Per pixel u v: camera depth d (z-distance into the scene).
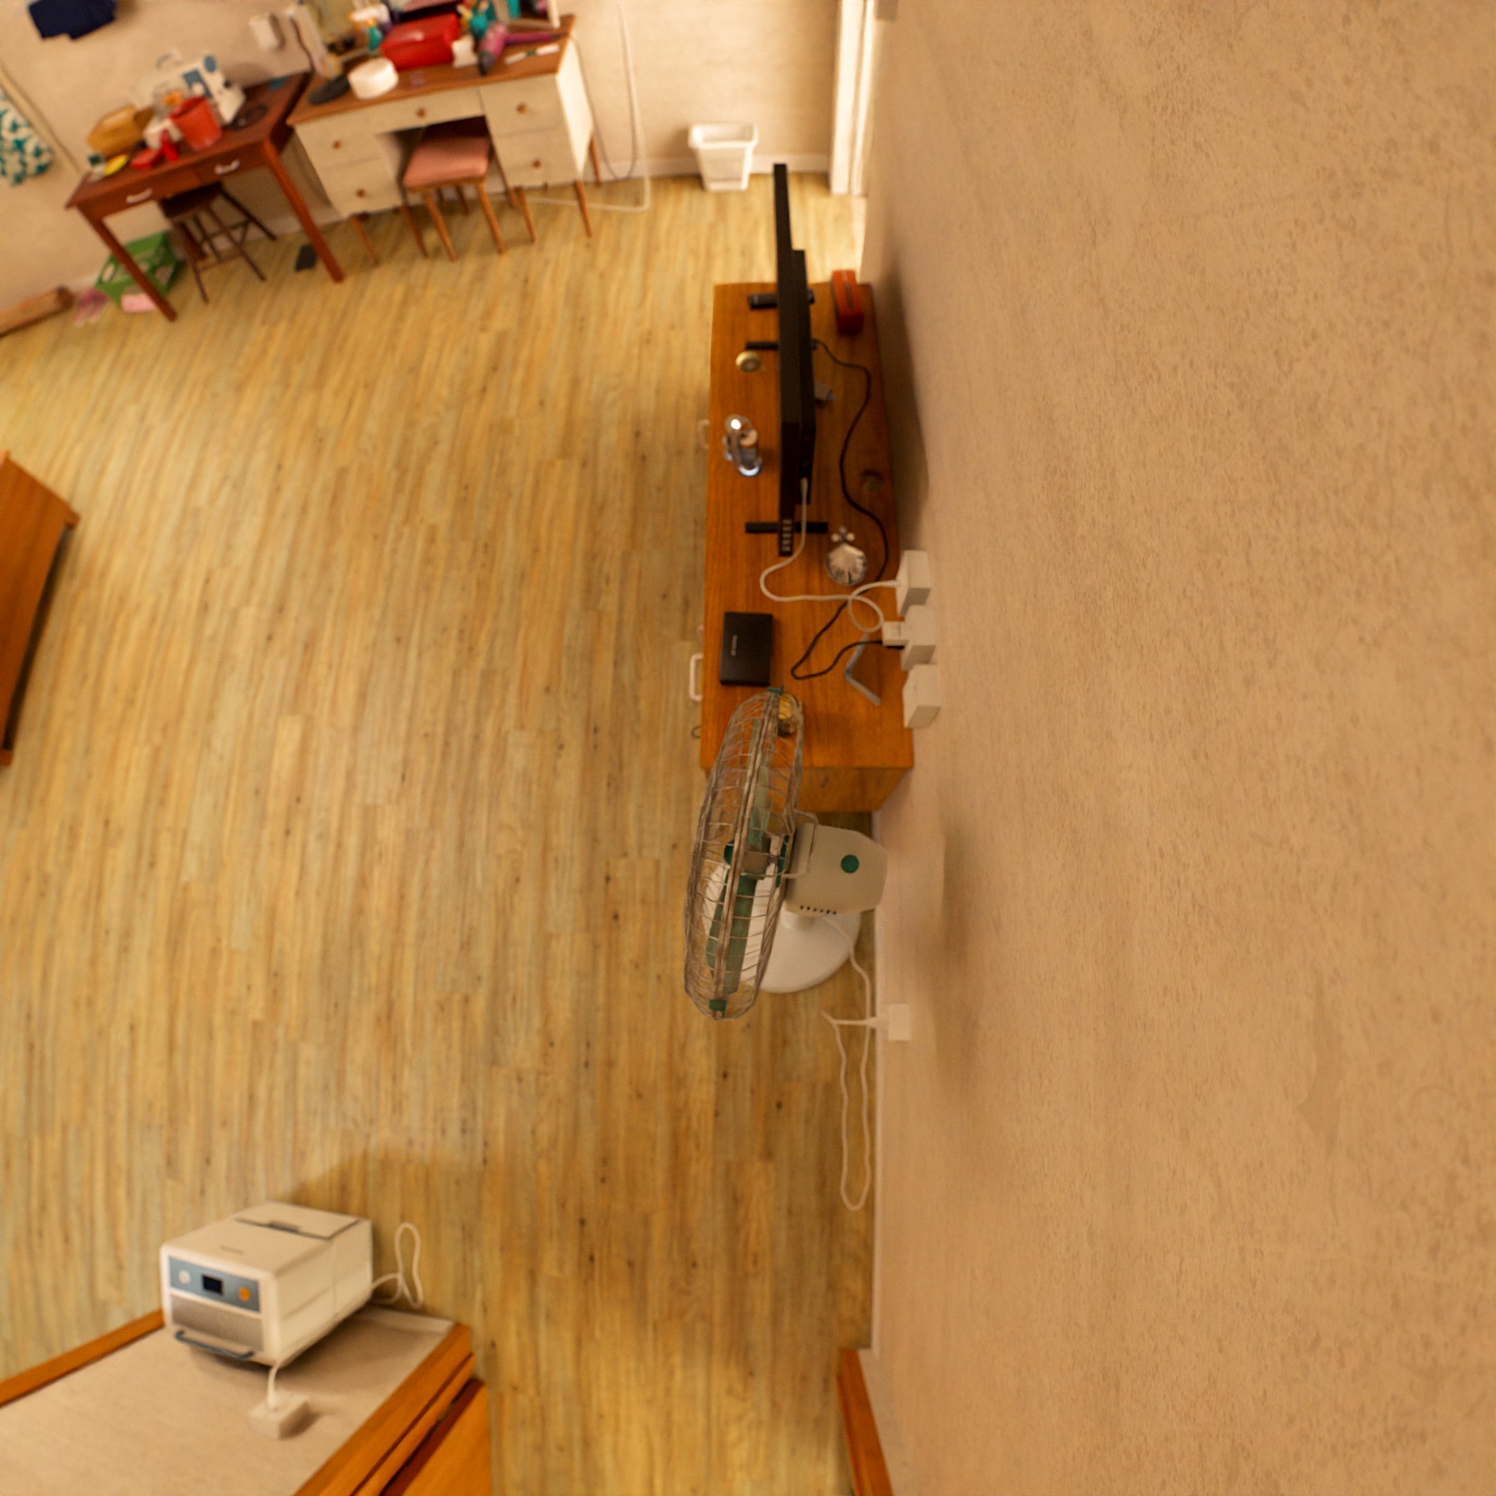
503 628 2.230
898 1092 1.584
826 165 2.725
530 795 2.090
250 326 2.692
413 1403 1.334
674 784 2.081
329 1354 1.434
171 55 1.791
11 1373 1.608
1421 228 0.225
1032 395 0.760
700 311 2.541
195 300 2.785
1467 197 0.196
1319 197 0.285
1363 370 0.284
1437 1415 0.192
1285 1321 0.310
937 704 1.264
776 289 1.274
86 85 1.926
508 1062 1.900
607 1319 1.707
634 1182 1.806
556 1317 1.710
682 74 2.337
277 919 2.023
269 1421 1.070
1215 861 0.448
